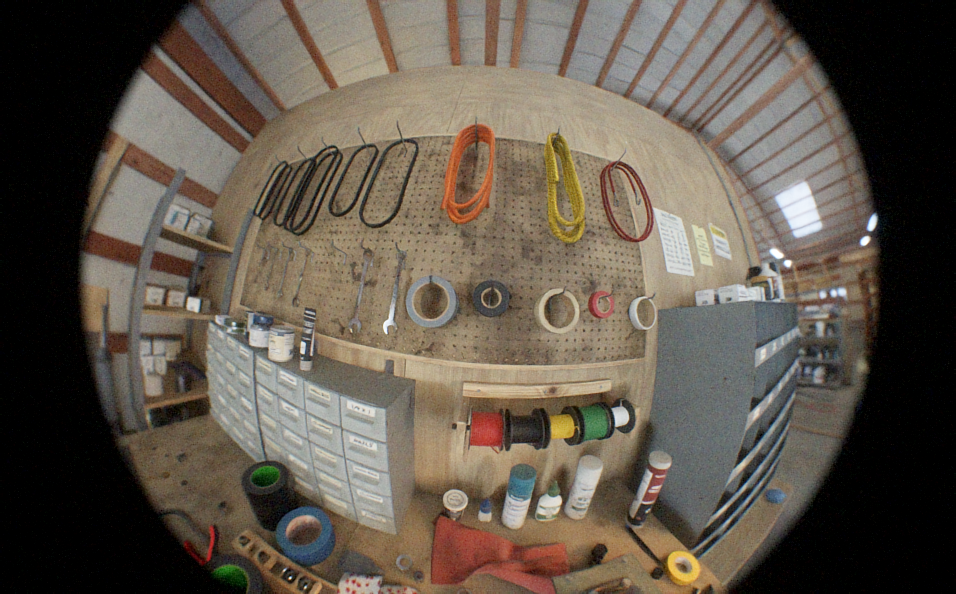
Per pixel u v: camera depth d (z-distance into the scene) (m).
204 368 0.315
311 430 0.216
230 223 0.521
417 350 0.399
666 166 0.600
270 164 0.602
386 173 0.508
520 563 0.119
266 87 0.568
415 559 0.120
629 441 0.353
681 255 0.487
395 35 0.748
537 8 0.644
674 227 0.514
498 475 0.345
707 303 0.293
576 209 0.401
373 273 0.437
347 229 0.465
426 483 0.333
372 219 0.471
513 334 0.409
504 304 0.373
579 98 0.689
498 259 0.447
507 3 0.613
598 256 0.453
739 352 0.163
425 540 0.171
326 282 0.430
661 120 0.732
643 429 0.359
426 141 0.539
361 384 0.310
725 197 0.606
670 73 0.959
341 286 0.428
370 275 0.462
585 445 0.361
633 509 0.168
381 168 0.516
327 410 0.266
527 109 0.631
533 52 1.103
